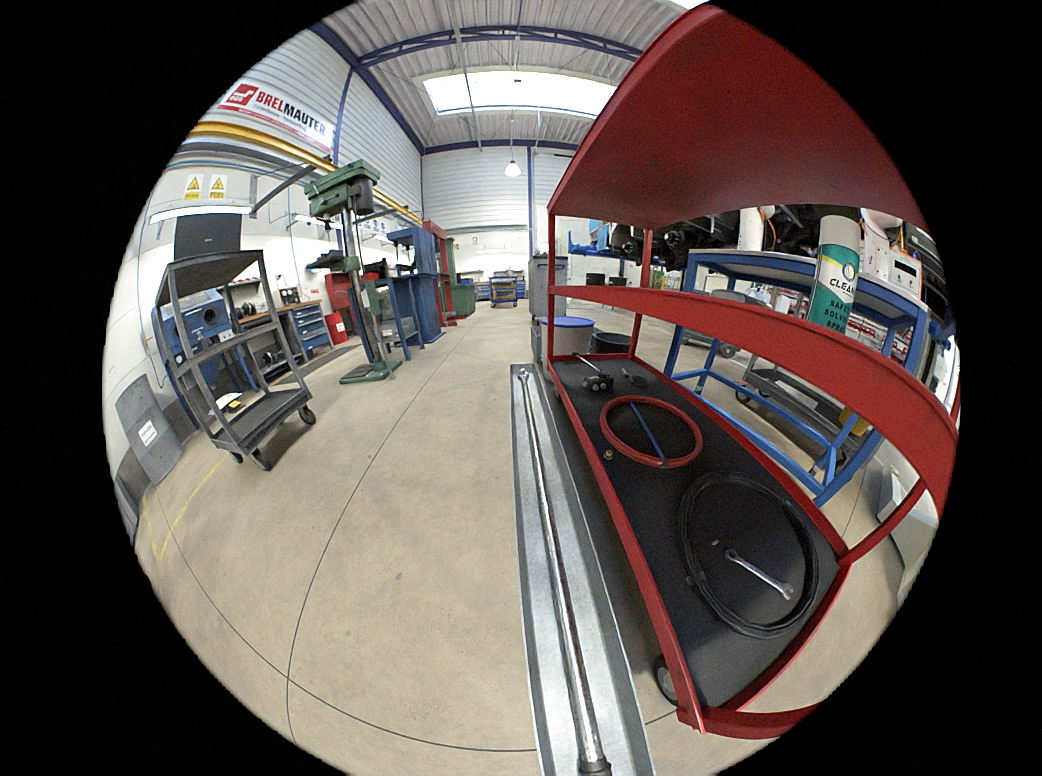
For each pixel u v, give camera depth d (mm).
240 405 903
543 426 826
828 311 83
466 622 249
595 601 283
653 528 270
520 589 278
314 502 423
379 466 610
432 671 145
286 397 687
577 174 328
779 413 516
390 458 650
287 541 275
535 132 4691
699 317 135
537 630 241
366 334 1202
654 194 359
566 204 516
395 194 4142
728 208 291
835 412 417
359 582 270
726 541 212
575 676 141
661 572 203
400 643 180
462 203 6507
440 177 5667
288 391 720
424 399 1037
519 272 8492
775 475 285
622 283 442
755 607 98
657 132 143
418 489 546
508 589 320
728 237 1491
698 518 266
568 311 4361
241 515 244
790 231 1055
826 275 72
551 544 381
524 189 6460
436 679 131
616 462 412
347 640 140
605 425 501
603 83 1827
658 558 223
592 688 126
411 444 725
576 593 306
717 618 113
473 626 244
